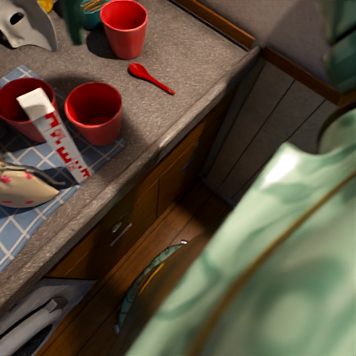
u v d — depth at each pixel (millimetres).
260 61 728
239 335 83
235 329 88
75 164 459
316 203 130
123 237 962
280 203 172
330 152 190
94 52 669
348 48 207
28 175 422
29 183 430
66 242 475
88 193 527
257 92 794
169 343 131
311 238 99
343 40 207
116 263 1233
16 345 643
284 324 72
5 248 474
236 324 89
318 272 79
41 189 463
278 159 193
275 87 739
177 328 134
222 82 638
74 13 216
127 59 669
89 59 659
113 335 1223
